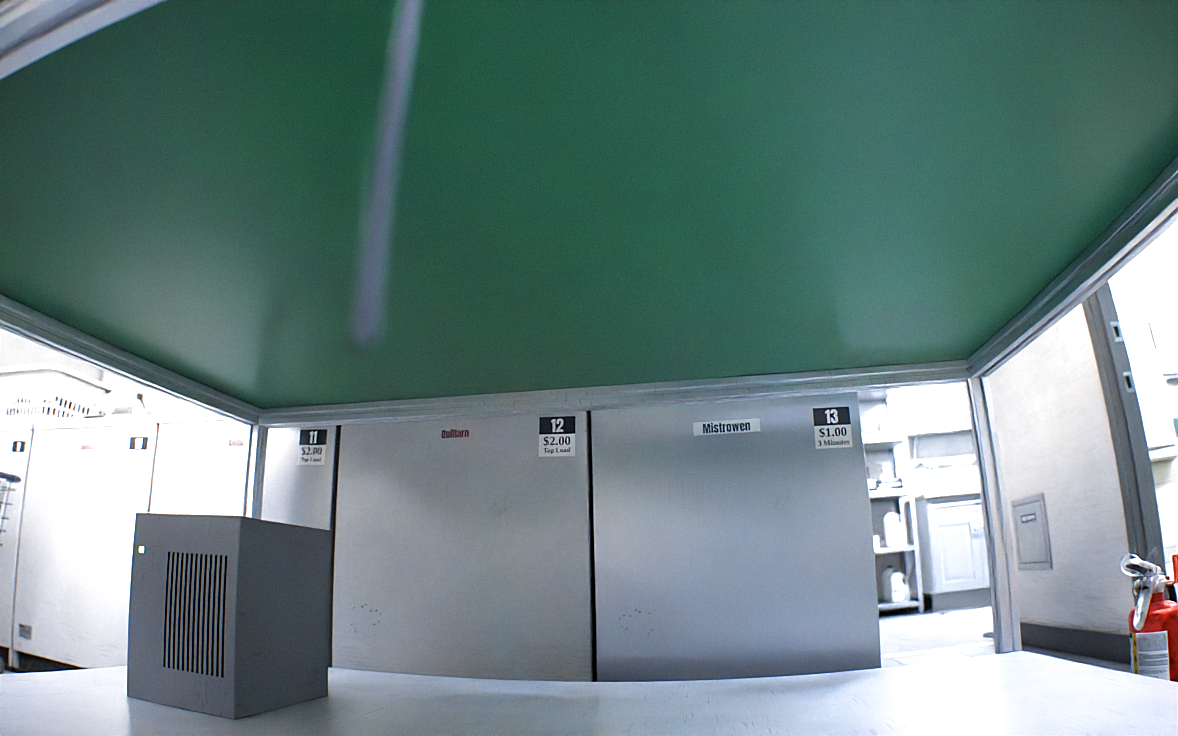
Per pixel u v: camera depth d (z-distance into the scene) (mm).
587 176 695
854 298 1016
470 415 1535
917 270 914
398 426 1704
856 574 1409
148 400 2923
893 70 521
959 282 951
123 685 921
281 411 1604
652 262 896
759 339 1197
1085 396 1973
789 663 1378
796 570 1438
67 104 503
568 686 1234
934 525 4457
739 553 1473
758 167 678
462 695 1127
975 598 4296
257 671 878
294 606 1000
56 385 2192
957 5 440
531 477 1602
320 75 521
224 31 456
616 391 1460
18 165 576
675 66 532
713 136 627
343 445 1717
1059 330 2129
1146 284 2856
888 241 831
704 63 527
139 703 817
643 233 818
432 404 1533
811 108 580
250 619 884
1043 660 990
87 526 1803
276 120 573
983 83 525
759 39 497
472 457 1643
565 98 572
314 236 793
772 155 656
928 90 542
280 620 957
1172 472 2568
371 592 1584
